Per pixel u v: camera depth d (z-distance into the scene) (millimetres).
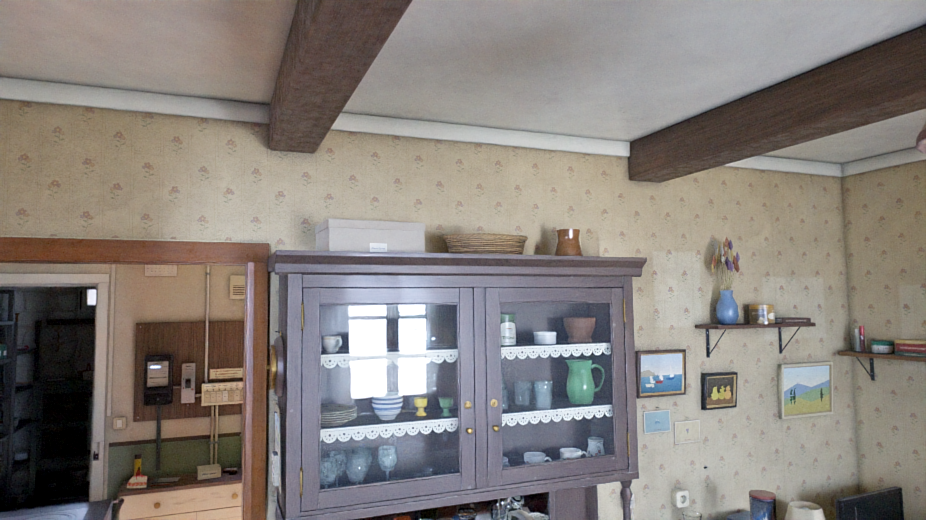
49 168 1999
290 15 1570
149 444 3779
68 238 1994
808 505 2874
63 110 2026
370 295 2044
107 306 3739
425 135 2470
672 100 2269
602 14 1585
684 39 1742
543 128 2612
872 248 3210
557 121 2514
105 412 3706
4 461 5272
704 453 2895
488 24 1634
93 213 2036
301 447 1929
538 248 2647
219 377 3936
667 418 2824
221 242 2163
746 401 3013
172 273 3891
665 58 1877
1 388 5665
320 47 1360
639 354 2756
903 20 1640
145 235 2089
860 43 1784
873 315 3199
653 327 2840
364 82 2048
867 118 1910
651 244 2870
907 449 3032
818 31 1701
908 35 1696
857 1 1532
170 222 2120
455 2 1512
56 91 2004
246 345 2183
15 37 1678
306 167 2306
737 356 3013
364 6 1176
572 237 2487
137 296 3816
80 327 6314
